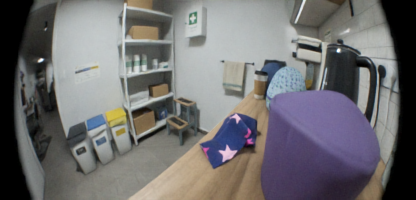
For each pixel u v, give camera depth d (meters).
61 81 0.645
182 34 1.735
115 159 1.187
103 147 1.040
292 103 0.098
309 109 0.079
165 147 1.571
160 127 2.050
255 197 0.118
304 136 0.062
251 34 1.170
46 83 1.512
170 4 1.744
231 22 1.263
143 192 0.118
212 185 0.141
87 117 1.062
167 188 0.131
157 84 1.947
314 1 0.385
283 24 0.935
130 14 1.230
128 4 1.055
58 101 0.619
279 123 0.094
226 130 0.227
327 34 0.515
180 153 1.485
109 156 1.118
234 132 0.217
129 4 1.066
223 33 1.358
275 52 1.067
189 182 0.144
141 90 1.775
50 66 1.848
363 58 0.075
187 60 1.789
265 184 0.115
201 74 1.693
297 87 0.283
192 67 1.762
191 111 1.805
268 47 1.098
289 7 0.780
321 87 0.220
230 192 0.130
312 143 0.055
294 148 0.071
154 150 1.488
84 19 0.757
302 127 0.066
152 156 1.378
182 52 1.815
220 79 1.534
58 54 0.531
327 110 0.067
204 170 0.165
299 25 0.833
